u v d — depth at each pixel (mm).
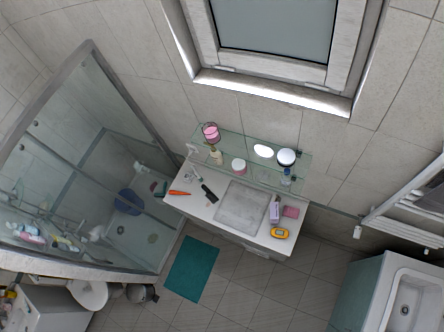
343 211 1319
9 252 774
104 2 668
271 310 1857
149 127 1487
